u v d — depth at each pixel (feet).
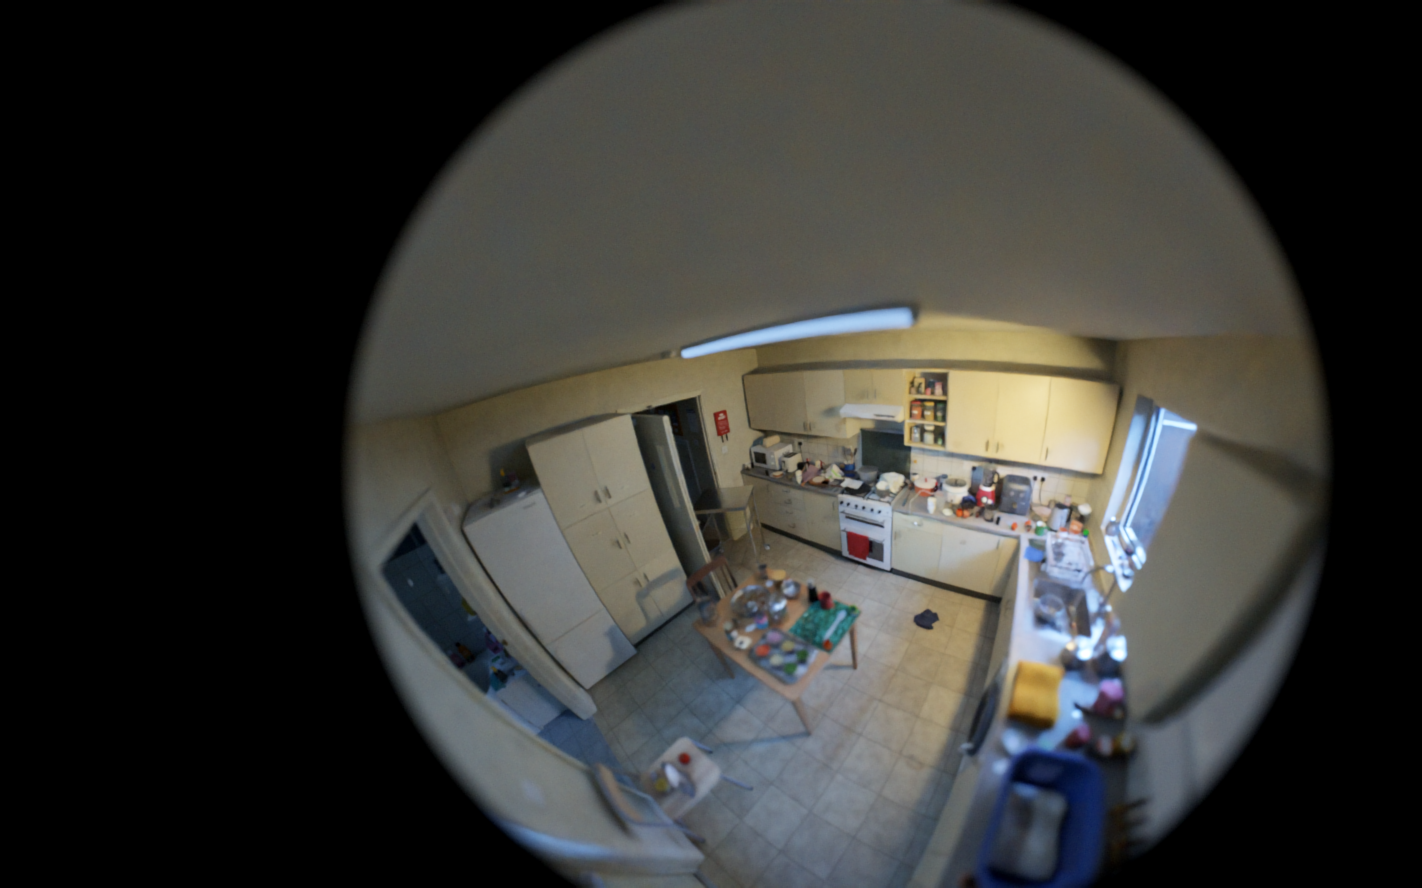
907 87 0.275
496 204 0.274
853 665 6.478
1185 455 1.640
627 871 1.148
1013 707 2.783
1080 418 5.646
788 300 2.420
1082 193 0.499
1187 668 0.990
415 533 2.527
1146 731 1.593
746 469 12.014
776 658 4.590
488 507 3.760
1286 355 0.791
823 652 4.764
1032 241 0.945
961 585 8.235
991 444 7.159
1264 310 0.626
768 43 0.173
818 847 2.709
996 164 0.479
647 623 7.066
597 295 1.160
